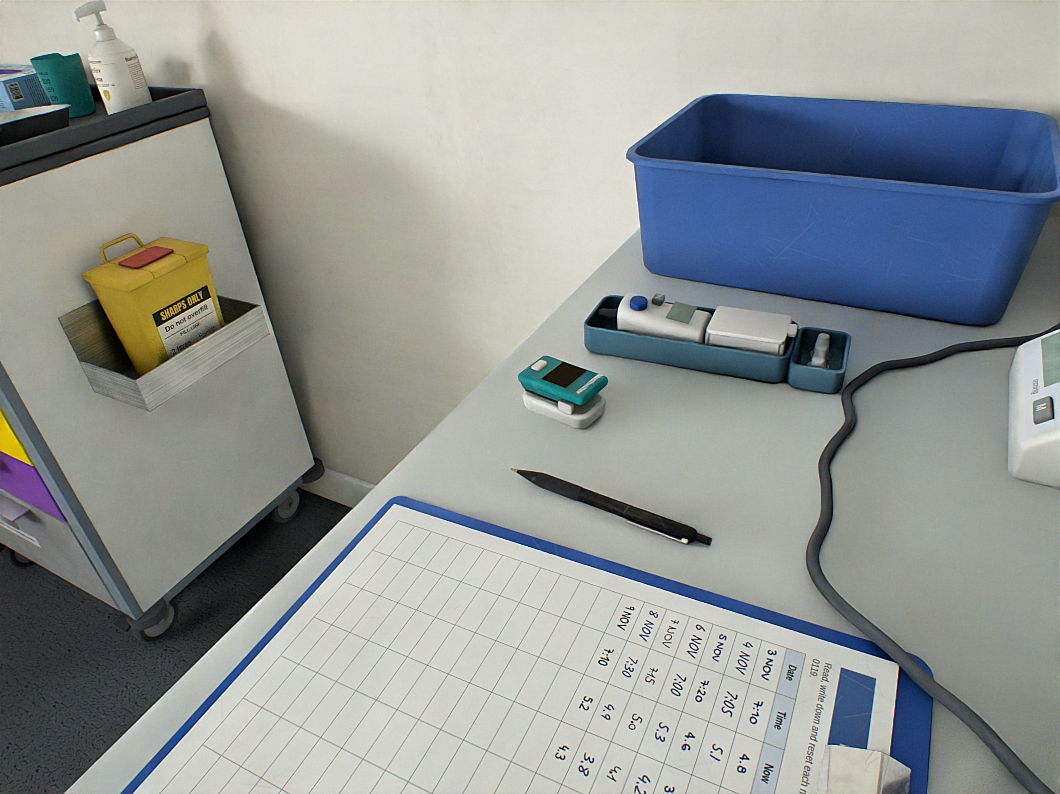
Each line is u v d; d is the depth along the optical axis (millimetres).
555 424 529
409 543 434
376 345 1447
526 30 956
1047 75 719
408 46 1053
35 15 1413
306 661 369
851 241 602
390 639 377
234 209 1350
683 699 338
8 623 1558
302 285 1458
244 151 1333
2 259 1018
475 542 431
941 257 575
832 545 415
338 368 1548
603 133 982
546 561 415
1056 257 695
